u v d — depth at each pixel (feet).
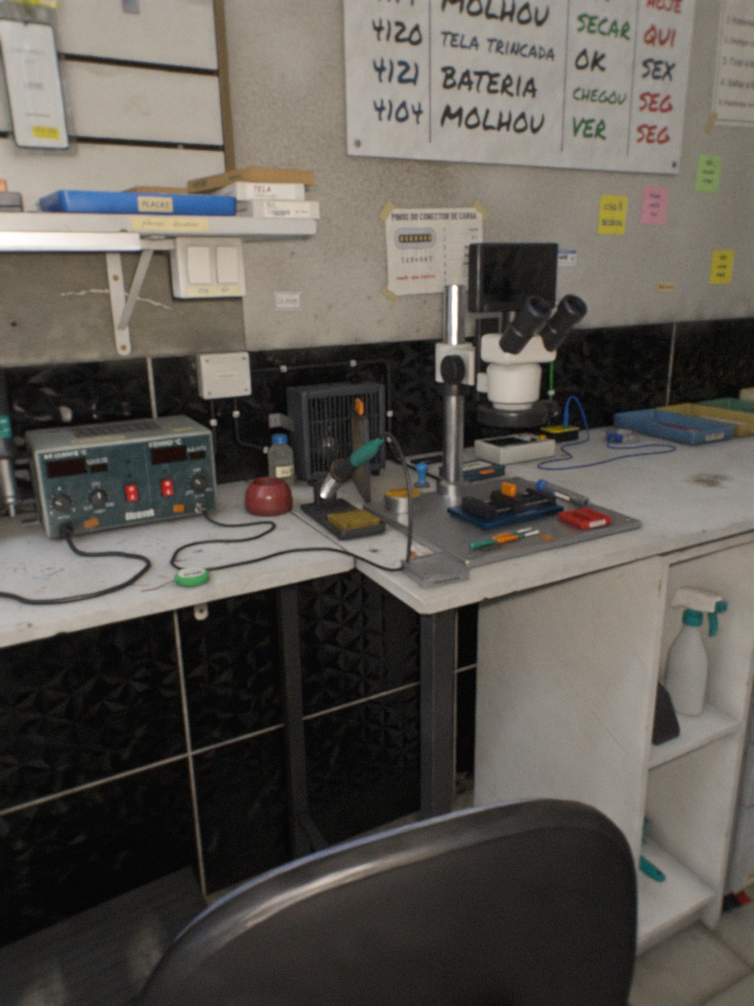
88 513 3.477
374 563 3.083
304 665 4.930
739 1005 4.243
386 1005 1.653
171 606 2.882
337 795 5.335
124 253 3.819
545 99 4.748
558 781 4.569
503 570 3.052
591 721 4.217
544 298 3.340
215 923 1.559
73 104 3.502
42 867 4.404
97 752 4.390
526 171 4.836
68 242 2.662
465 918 1.688
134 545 3.391
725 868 4.594
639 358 5.699
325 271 4.352
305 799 4.997
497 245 3.157
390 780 5.543
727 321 6.066
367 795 5.474
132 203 2.750
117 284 3.826
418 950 1.654
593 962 1.918
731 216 5.823
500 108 4.611
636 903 1.995
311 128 4.112
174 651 4.465
